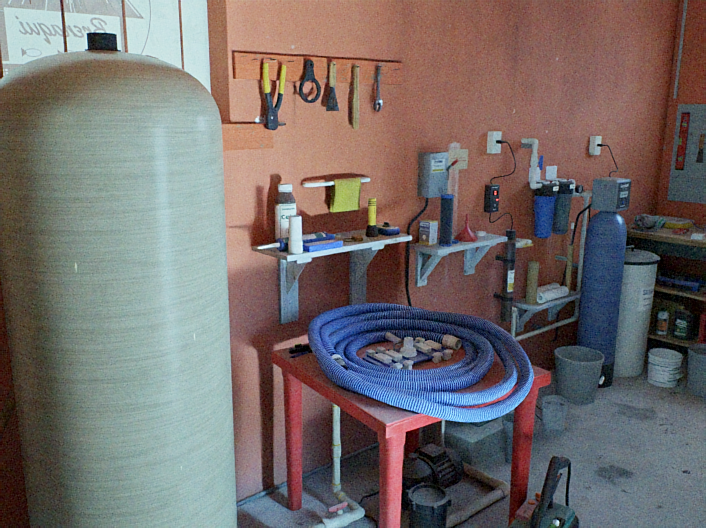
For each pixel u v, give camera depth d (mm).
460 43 3294
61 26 2229
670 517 2826
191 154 1698
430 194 3230
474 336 2660
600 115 4242
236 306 2717
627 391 4080
